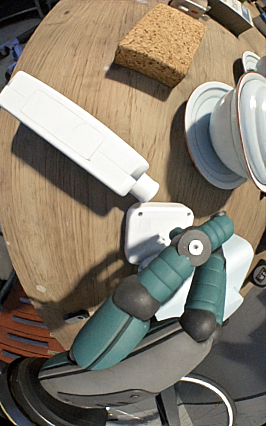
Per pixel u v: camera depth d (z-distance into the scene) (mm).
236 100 53
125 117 103
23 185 101
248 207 180
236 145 72
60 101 52
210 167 127
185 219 127
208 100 101
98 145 67
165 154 123
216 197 155
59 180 109
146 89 96
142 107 103
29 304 674
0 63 316
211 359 377
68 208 119
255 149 64
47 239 124
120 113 101
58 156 102
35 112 50
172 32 52
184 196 144
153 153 120
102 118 99
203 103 101
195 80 99
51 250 129
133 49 58
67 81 77
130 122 106
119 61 74
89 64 75
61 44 55
